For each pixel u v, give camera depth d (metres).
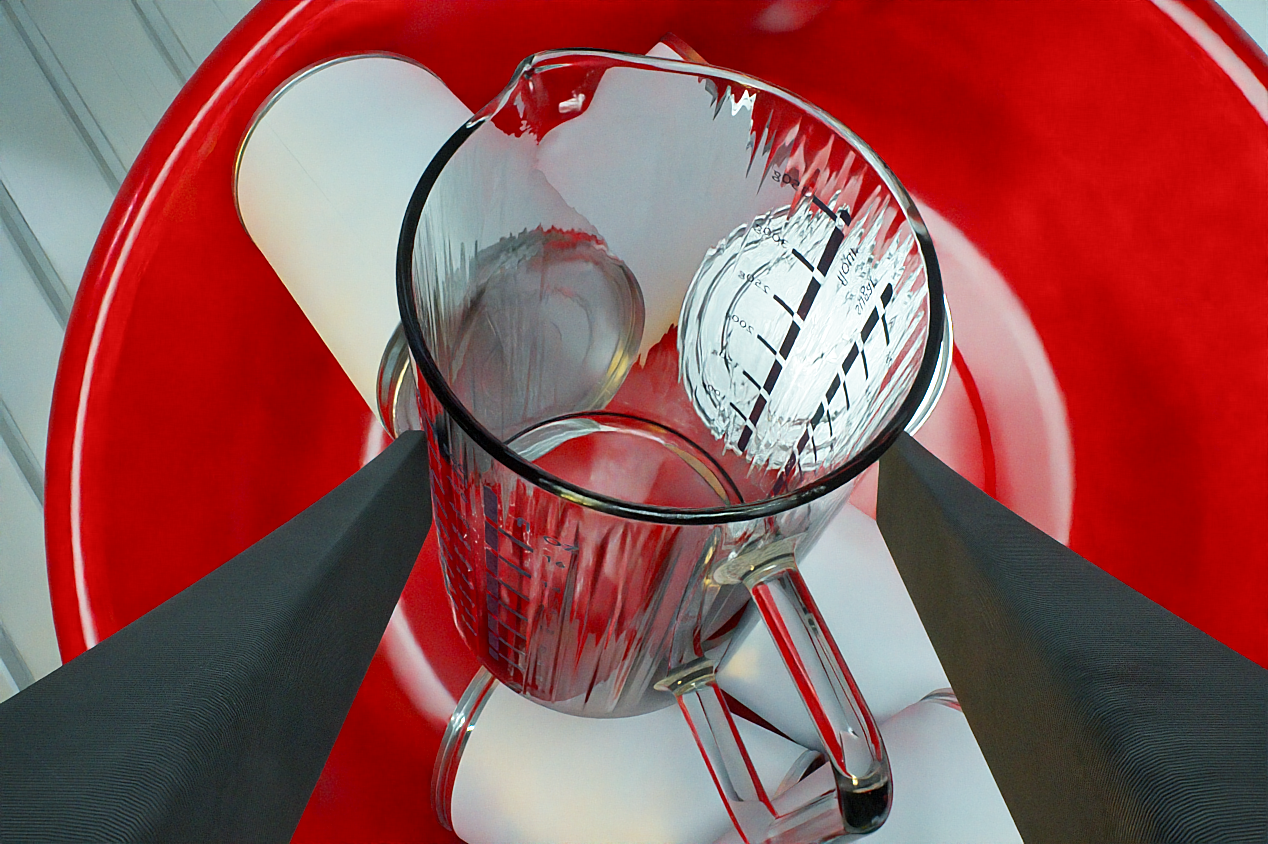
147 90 0.481
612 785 0.347
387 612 0.148
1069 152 0.370
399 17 0.348
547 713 0.364
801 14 0.383
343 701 0.126
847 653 0.352
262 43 0.327
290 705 0.108
